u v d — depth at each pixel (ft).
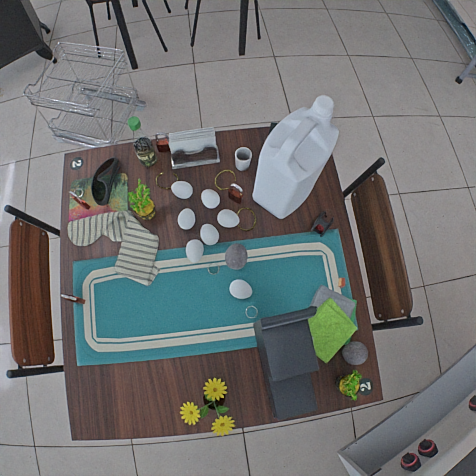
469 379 4.501
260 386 2.550
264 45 6.621
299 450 4.583
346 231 2.912
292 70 6.440
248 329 2.661
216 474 4.459
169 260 2.794
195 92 6.212
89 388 2.498
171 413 2.473
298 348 1.958
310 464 4.523
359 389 2.399
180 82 6.276
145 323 2.649
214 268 2.786
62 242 2.817
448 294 5.275
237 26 6.775
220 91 6.231
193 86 6.253
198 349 2.608
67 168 3.013
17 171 5.689
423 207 5.697
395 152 5.987
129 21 6.797
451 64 6.805
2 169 5.698
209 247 2.833
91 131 5.934
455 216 5.676
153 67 6.381
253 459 4.536
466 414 3.032
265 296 2.735
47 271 3.005
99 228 2.821
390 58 6.696
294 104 6.194
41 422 4.545
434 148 6.063
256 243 2.853
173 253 2.811
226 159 3.068
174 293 2.722
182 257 2.804
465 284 5.330
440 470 2.515
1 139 5.884
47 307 2.892
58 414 4.599
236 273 2.780
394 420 4.344
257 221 2.914
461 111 6.389
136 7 6.949
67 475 4.335
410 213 5.655
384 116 6.211
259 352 2.551
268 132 3.162
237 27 6.765
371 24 7.010
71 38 6.656
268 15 6.919
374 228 2.956
